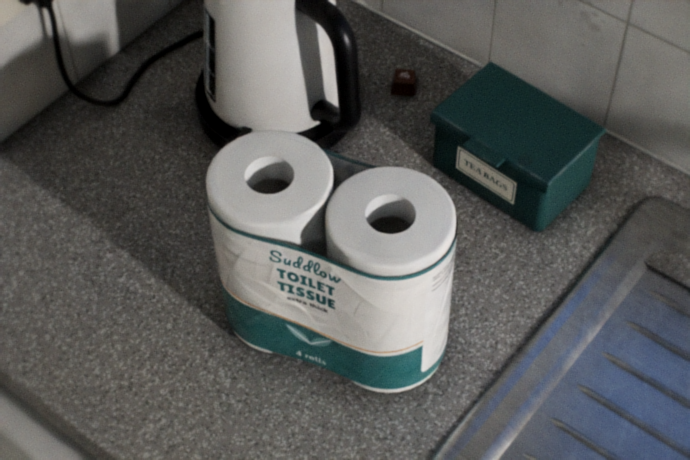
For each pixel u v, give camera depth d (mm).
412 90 1348
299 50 1203
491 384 1122
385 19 1432
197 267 1209
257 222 989
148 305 1181
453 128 1213
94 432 1095
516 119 1214
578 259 1211
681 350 1145
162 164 1294
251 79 1222
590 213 1247
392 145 1308
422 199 1001
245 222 990
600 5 1207
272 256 1009
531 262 1209
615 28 1214
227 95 1254
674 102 1228
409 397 1114
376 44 1406
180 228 1240
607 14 1209
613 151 1300
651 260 1209
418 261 964
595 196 1261
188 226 1241
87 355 1146
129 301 1184
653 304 1181
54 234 1236
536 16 1275
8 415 1179
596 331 1161
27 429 1169
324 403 1111
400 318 1015
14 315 1175
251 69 1213
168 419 1102
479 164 1224
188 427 1097
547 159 1181
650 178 1276
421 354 1073
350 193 1006
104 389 1123
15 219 1249
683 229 1230
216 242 1049
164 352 1147
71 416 1105
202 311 1176
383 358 1064
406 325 1025
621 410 1105
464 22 1354
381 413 1104
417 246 971
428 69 1380
